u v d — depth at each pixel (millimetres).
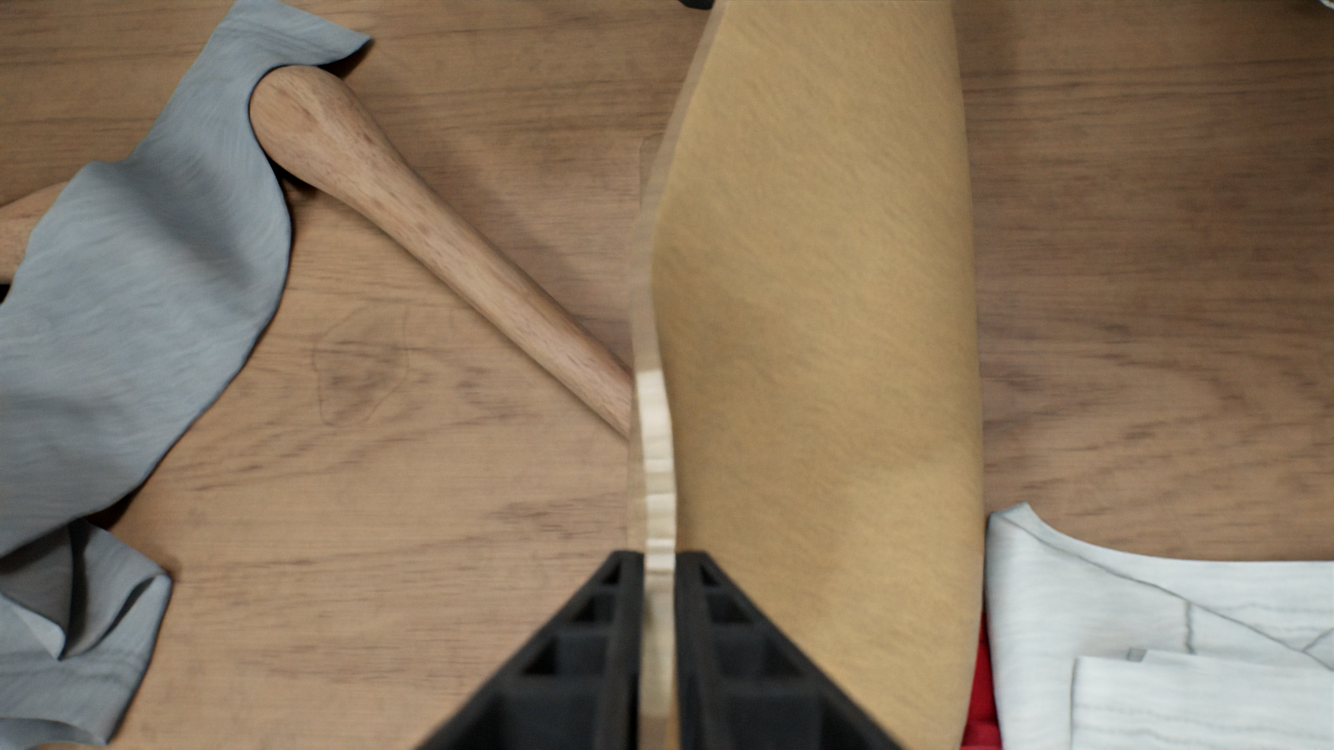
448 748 67
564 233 288
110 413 273
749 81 155
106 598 251
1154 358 255
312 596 253
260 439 272
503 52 317
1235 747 202
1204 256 264
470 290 261
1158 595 228
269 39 319
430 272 287
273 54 302
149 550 263
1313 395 247
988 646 228
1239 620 225
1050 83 291
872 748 69
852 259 176
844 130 174
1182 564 233
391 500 261
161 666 250
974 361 202
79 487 257
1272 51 287
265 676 246
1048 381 255
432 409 270
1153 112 283
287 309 287
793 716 80
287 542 259
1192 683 208
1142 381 253
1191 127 280
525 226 290
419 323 281
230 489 267
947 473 187
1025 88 291
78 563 257
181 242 278
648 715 118
